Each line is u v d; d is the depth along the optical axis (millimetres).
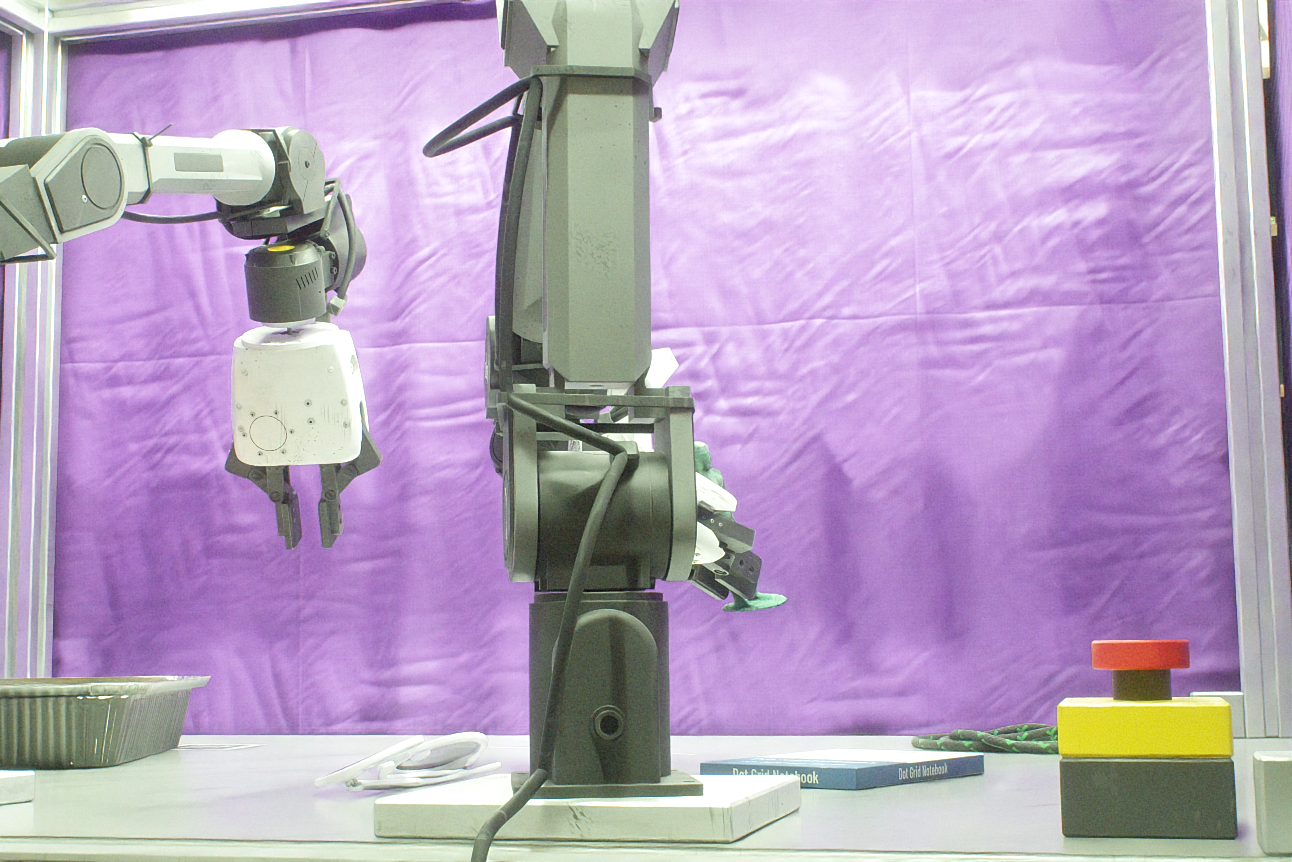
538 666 816
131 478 1802
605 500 772
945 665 1573
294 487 1747
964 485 1592
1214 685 1506
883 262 1623
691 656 1625
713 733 1614
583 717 774
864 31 1653
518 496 807
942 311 1608
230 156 1299
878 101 1640
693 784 769
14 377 1782
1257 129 1501
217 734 1732
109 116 1845
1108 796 737
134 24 1795
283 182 1360
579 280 830
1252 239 1493
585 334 828
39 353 1780
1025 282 1588
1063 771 742
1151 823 731
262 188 1343
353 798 977
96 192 1116
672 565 825
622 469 803
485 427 1701
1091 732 741
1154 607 1534
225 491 1762
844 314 1629
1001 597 1565
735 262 1661
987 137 1615
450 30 1762
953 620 1578
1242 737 1453
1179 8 1584
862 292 1630
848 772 990
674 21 877
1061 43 1601
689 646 1626
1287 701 1444
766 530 1625
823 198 1637
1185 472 1536
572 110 838
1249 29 1511
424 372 1721
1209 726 730
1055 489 1558
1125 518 1546
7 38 1840
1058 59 1600
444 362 1722
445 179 1744
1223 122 1508
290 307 1388
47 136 1118
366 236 1762
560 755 772
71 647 1790
